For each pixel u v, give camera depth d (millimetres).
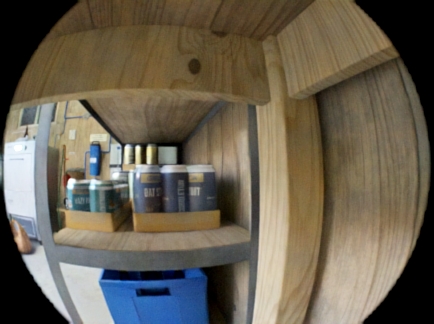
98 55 158
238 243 347
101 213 371
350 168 199
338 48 119
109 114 665
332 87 217
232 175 571
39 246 1033
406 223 111
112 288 382
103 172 1787
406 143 117
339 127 214
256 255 352
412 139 109
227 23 188
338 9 100
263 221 235
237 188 537
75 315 221
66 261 240
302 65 170
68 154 1659
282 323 185
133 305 394
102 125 729
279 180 206
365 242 163
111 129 890
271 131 220
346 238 194
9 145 953
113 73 164
